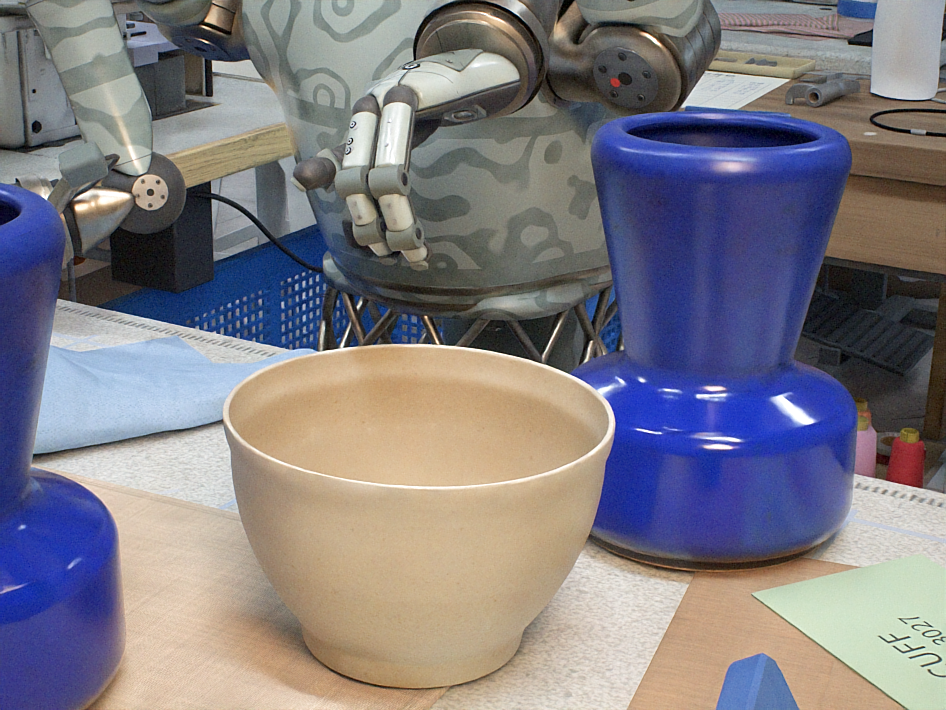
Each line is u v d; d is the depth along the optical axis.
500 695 0.676
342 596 0.633
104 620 0.634
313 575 0.633
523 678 0.689
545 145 1.168
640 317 0.775
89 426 0.895
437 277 1.215
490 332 1.397
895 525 0.838
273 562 0.649
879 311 3.580
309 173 0.698
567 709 0.667
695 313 0.755
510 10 0.771
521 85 0.784
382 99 0.716
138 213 1.079
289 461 0.731
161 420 0.916
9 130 1.791
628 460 0.761
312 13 1.157
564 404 0.723
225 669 0.684
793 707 0.600
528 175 1.175
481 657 0.672
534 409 0.738
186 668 0.684
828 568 0.783
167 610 0.731
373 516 0.610
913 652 0.706
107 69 1.062
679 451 0.749
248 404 0.700
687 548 0.761
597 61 1.094
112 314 1.136
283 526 0.631
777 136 0.819
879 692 0.677
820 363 3.252
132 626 0.717
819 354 3.247
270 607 0.735
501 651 0.681
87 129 1.073
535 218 1.201
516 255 1.215
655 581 0.775
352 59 1.141
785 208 0.731
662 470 0.754
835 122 2.136
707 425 0.753
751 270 0.742
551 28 0.821
